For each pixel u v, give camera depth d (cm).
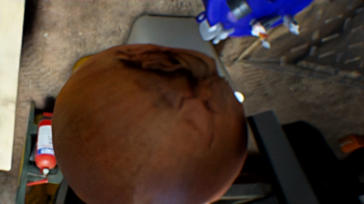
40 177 150.3
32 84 164.1
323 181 5.8
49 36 131.7
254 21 76.7
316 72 140.7
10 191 309.0
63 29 127.6
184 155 7.0
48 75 156.2
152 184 7.3
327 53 129.3
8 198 310.5
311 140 6.6
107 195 8.2
